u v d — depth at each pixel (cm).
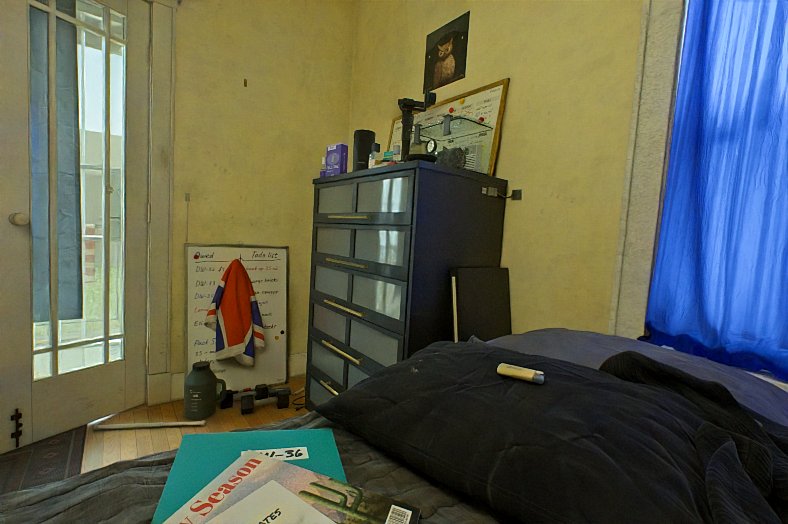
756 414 63.9
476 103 161.5
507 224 150.7
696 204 101.8
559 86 133.3
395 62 211.5
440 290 131.1
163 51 182.3
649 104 109.4
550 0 136.2
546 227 137.1
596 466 43.0
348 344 154.9
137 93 177.4
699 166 102.2
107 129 168.2
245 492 48.1
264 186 220.6
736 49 97.1
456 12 173.7
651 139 109.0
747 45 95.7
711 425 47.5
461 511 51.4
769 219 88.7
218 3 196.6
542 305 138.2
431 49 187.1
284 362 230.6
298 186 233.6
